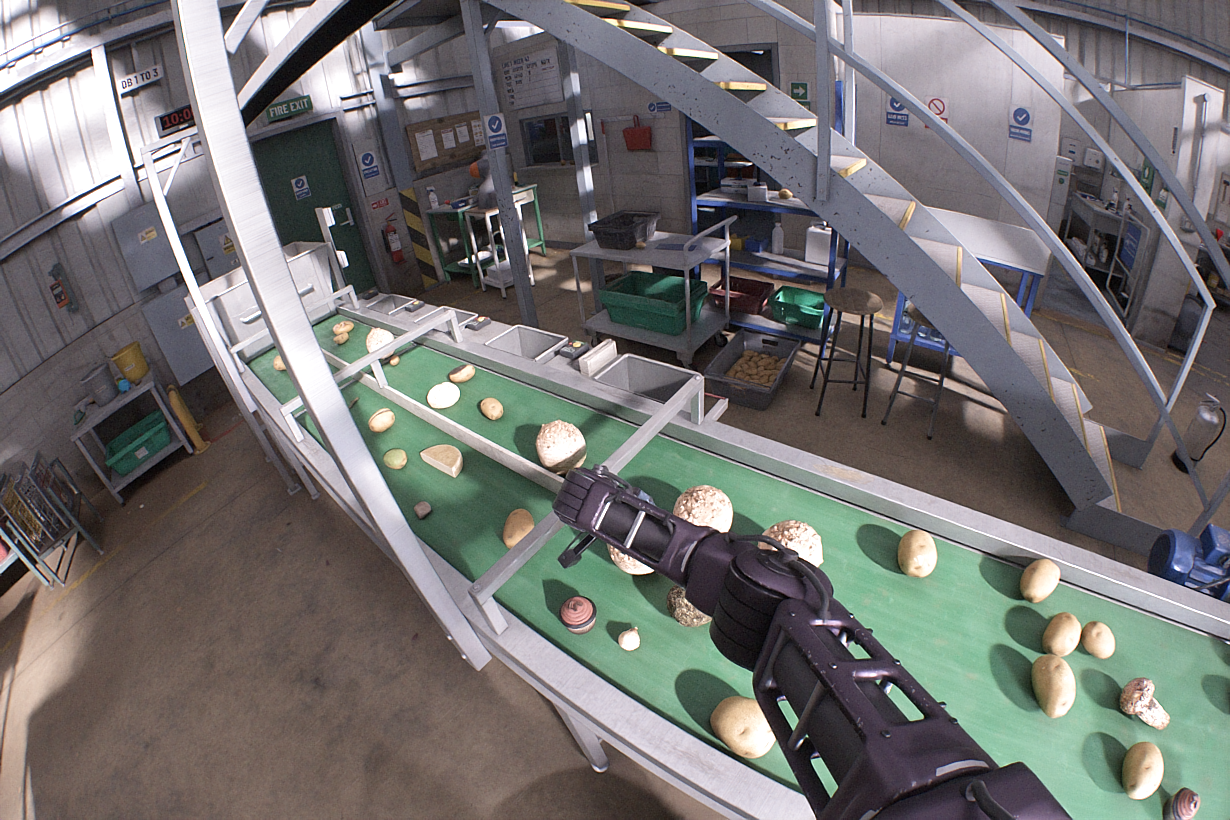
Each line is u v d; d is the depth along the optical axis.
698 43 2.171
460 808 1.115
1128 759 0.312
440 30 2.896
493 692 1.453
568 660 0.687
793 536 0.736
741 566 0.348
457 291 4.813
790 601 0.303
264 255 0.379
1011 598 0.652
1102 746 0.371
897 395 2.500
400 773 1.206
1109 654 0.464
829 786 0.498
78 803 0.778
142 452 2.608
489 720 1.367
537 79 4.374
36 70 1.248
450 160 4.627
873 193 2.078
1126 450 1.647
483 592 0.671
